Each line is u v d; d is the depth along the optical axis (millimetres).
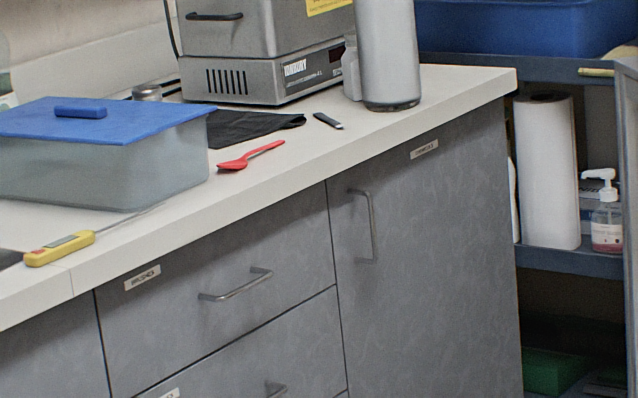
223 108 2115
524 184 2555
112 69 2303
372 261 1897
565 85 2939
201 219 1631
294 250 1812
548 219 2548
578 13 2424
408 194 2004
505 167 2211
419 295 2051
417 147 2011
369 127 1906
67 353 1518
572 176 2545
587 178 2751
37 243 1572
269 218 1767
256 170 1761
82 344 1535
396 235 1990
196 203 1653
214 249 1691
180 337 1658
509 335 2272
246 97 2084
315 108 2048
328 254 1869
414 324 2048
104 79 2292
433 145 2043
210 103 2159
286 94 2063
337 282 1891
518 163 2561
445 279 2102
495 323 2232
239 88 2087
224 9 2061
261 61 2047
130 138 1605
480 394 2217
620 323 2937
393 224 1982
